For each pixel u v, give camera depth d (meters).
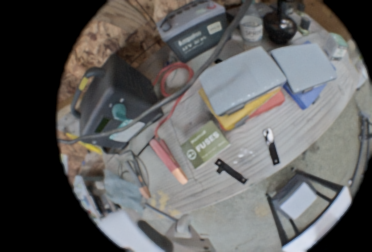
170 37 0.304
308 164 1.046
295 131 0.314
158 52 0.493
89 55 0.265
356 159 0.797
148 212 0.353
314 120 0.304
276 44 0.378
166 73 0.428
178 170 0.338
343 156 0.910
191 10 0.299
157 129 0.397
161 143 0.381
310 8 0.309
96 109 0.210
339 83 0.294
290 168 1.092
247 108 0.271
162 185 0.364
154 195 0.363
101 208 0.916
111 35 0.284
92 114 0.210
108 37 0.280
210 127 0.339
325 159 0.994
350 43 0.277
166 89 0.432
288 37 0.306
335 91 0.296
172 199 0.348
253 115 0.310
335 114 0.285
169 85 0.433
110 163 0.440
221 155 0.347
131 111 0.299
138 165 0.391
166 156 0.342
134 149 0.416
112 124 0.283
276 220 0.548
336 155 0.953
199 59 0.428
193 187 0.343
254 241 0.948
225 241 1.024
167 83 0.437
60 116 0.185
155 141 0.341
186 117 0.392
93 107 0.210
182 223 0.175
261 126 0.339
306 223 0.837
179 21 0.294
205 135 0.337
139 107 0.307
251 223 1.036
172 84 0.431
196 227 1.143
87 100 0.234
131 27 0.281
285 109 0.332
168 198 0.351
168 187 0.359
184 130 0.385
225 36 0.131
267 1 0.445
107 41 0.291
